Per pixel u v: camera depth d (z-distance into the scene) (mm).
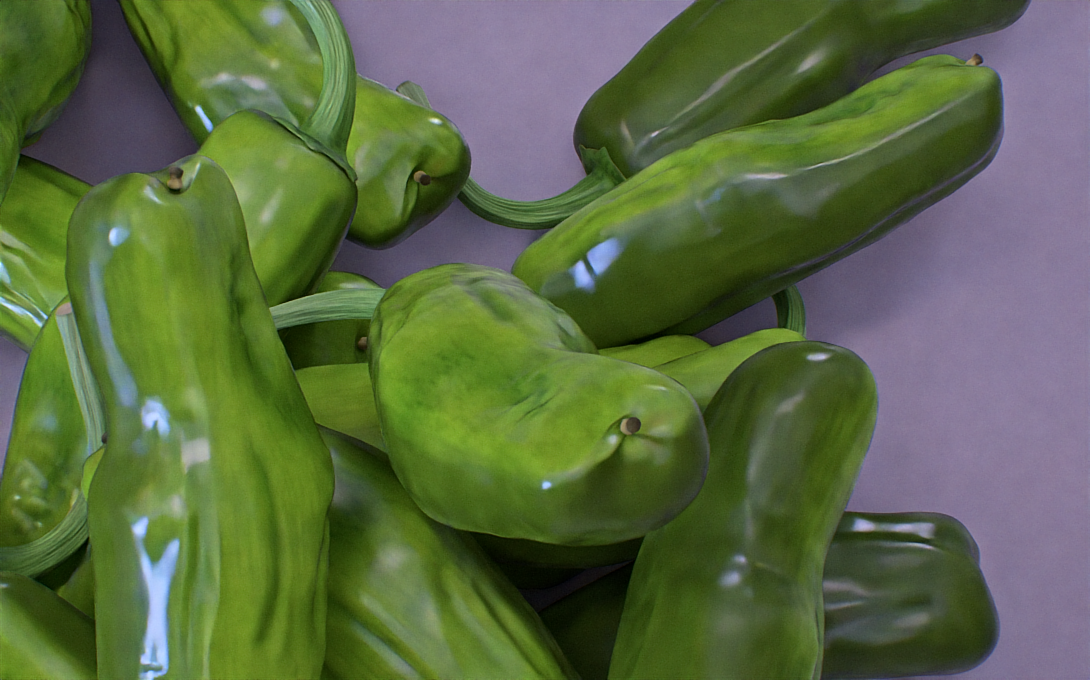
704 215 418
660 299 422
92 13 472
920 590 400
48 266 422
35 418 403
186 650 343
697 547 366
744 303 424
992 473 438
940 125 417
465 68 470
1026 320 451
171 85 443
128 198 339
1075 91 473
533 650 368
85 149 459
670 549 368
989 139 420
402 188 429
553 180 460
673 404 323
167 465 344
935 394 444
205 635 343
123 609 346
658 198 421
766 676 357
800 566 367
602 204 426
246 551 344
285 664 349
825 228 416
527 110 466
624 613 372
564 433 322
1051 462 439
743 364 377
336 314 399
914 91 420
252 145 399
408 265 451
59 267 421
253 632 345
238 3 443
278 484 347
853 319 450
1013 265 456
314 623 353
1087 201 462
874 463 438
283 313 397
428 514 346
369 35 472
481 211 451
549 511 320
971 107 417
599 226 424
